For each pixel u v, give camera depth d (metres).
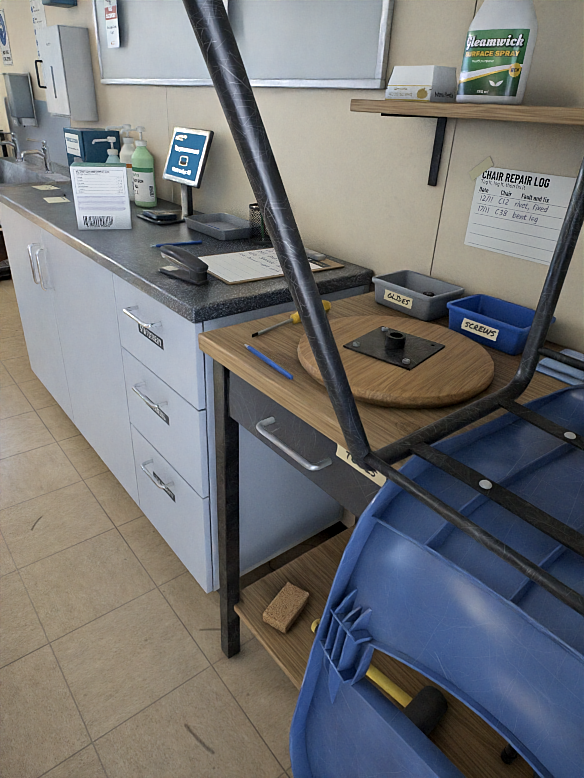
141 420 1.435
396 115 0.947
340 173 1.290
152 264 1.247
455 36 0.977
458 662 0.462
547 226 0.937
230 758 1.142
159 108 1.885
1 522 1.733
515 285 1.014
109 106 2.200
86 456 2.065
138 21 1.817
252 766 1.130
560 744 0.397
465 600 0.473
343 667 0.582
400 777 0.525
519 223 0.975
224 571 1.206
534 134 0.914
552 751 0.401
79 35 2.156
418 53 1.045
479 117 0.778
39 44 2.299
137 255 1.311
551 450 0.613
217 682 1.289
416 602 0.507
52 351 2.040
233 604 1.262
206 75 1.593
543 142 0.906
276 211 0.368
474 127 0.995
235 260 1.291
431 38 1.015
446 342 0.888
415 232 1.163
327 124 1.281
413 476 0.594
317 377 0.786
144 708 1.227
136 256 1.303
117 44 1.921
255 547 1.441
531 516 0.489
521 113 0.730
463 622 0.467
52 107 2.379
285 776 1.116
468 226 1.057
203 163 1.599
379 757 0.551
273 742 1.174
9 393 2.466
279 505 1.434
